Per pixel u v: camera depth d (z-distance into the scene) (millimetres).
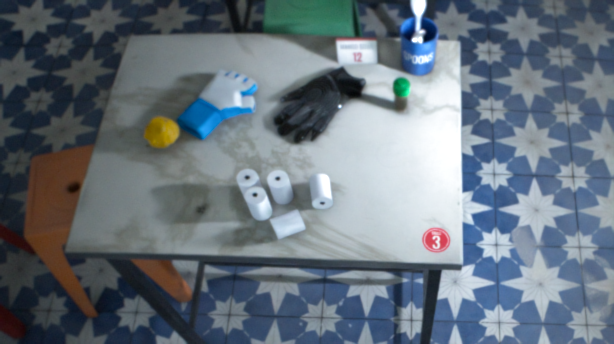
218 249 1134
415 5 1225
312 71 1303
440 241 1168
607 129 2226
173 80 1276
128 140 1213
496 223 2052
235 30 2034
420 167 1228
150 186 1175
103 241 1127
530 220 2064
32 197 1482
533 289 1969
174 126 1169
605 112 2256
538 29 2395
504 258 2005
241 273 1929
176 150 1209
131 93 1258
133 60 1293
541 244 2032
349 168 1217
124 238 1131
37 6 2317
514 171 2134
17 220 1955
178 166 1196
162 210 1157
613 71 2336
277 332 1863
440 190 1211
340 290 1927
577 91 2285
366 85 1297
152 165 1193
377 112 1272
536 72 2308
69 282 1657
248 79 1254
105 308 1859
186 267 1925
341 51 1291
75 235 1128
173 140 1178
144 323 1849
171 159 1201
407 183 1212
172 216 1154
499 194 2095
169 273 1739
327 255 1143
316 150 1228
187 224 1149
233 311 1880
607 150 2191
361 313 1902
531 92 2270
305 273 1942
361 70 1311
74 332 1825
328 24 1749
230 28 2309
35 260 1905
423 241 1165
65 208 1478
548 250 2025
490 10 2418
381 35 2332
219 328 1857
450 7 2411
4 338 1804
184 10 2339
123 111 1240
